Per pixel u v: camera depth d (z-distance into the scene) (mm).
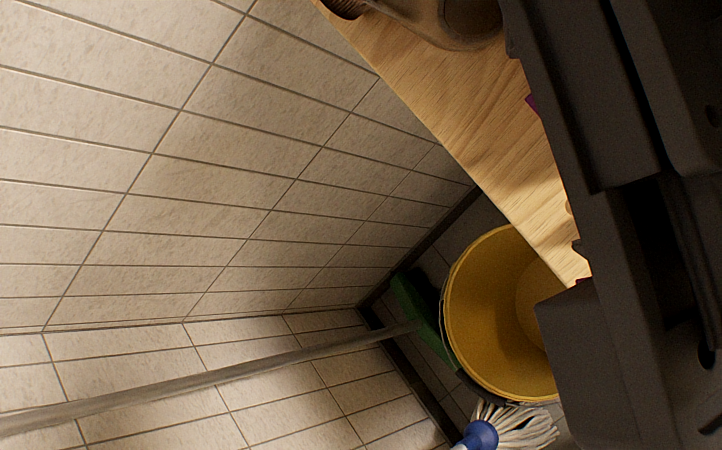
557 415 1277
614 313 63
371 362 1387
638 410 62
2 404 730
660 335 60
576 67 63
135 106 646
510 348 1245
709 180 58
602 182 63
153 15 572
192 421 926
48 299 806
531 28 65
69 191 682
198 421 933
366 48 545
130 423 845
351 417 1193
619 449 67
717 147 53
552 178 442
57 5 505
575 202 65
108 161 683
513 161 460
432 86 504
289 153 876
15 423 671
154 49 604
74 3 513
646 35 54
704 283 61
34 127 587
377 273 1430
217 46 649
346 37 560
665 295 65
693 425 60
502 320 1289
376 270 1412
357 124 917
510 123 463
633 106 58
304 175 941
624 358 62
